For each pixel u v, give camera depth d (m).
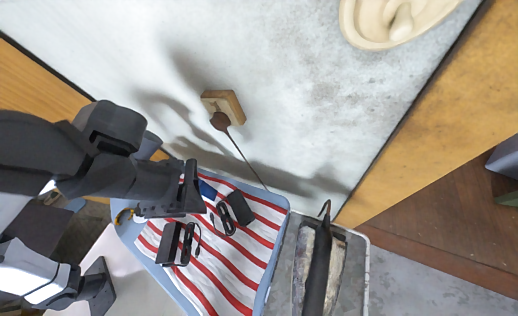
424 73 0.154
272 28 0.176
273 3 0.157
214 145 0.589
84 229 1.781
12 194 0.108
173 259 0.413
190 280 0.377
